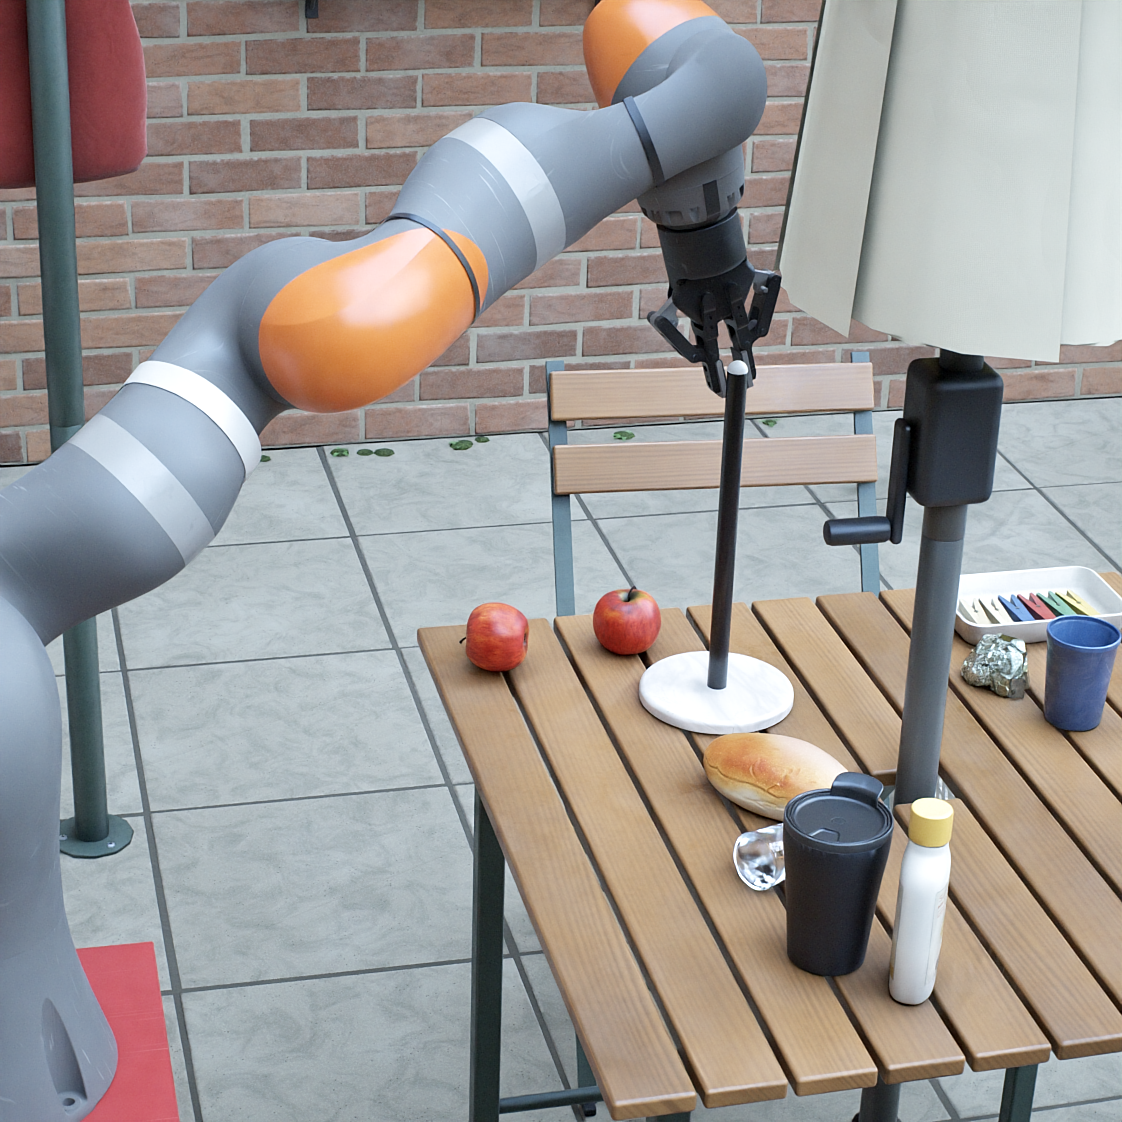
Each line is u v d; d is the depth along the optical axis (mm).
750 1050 1835
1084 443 4961
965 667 2395
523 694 2346
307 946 3226
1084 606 2533
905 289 1867
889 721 2320
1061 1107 2958
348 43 4486
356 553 4365
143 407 1862
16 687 1769
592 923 1988
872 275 1881
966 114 1807
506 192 1953
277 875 3381
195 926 3259
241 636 4048
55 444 3176
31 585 1863
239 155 4530
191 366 1904
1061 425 5049
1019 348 1861
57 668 3921
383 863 3420
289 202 4590
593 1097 2687
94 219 4511
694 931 1981
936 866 1849
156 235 4556
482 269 1932
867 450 2975
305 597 4191
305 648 4017
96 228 4519
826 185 1901
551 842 2101
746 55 2028
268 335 1879
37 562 1846
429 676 3938
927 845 1846
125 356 4641
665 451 2933
